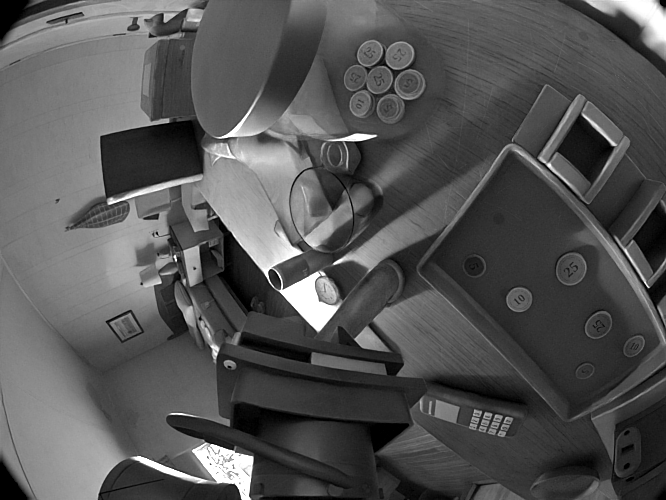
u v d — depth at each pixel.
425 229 0.195
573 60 0.074
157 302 2.427
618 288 0.095
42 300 1.064
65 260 1.219
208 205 2.341
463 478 1.397
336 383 0.101
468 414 0.194
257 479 0.063
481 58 0.116
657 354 0.064
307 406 0.087
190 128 0.443
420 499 1.691
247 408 0.110
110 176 0.314
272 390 0.088
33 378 0.570
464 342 0.201
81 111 0.806
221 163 0.392
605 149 0.079
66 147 0.845
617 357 0.097
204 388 2.758
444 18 0.116
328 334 0.186
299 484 0.058
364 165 0.212
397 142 0.184
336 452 0.073
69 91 0.633
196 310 2.394
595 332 0.111
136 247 1.878
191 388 2.673
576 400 0.126
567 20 0.060
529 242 0.138
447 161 0.164
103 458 0.884
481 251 0.165
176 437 2.065
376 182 0.210
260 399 0.082
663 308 0.055
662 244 0.058
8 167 0.431
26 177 0.622
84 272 1.453
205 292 2.387
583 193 0.086
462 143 0.151
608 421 0.092
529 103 0.110
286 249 0.335
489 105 0.128
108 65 0.766
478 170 0.151
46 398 0.619
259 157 0.290
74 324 1.504
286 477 0.061
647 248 0.073
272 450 0.061
